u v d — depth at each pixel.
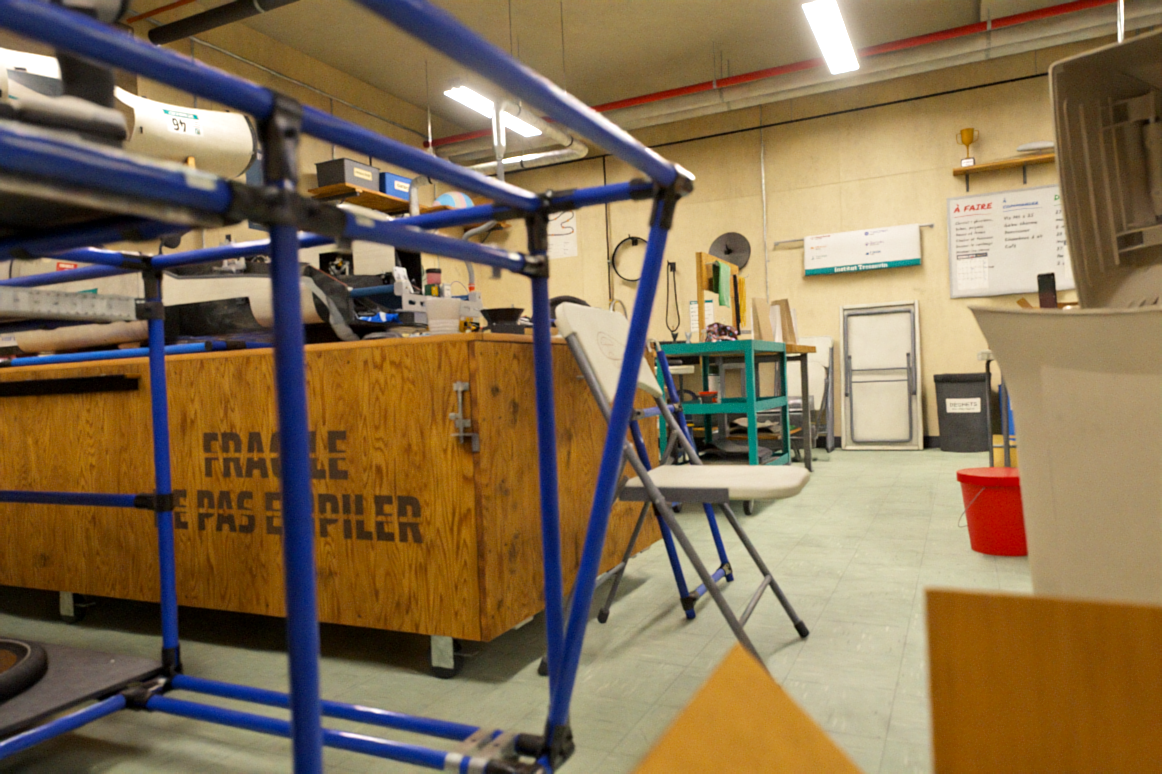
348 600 1.937
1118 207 1.717
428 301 2.024
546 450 1.204
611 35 6.069
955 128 6.332
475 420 1.761
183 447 2.179
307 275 2.349
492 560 1.788
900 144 6.509
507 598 1.840
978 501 2.851
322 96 6.320
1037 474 1.281
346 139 0.825
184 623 2.443
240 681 1.930
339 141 0.821
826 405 6.540
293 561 0.746
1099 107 1.653
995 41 5.574
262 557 2.060
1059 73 1.579
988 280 6.248
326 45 6.035
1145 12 5.217
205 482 2.145
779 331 4.804
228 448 2.102
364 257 2.806
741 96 6.373
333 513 1.950
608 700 1.712
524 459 1.934
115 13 0.782
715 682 0.543
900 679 1.761
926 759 1.405
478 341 1.806
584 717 1.632
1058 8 5.240
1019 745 0.536
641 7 5.635
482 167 6.119
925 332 6.467
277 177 0.739
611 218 7.648
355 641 2.188
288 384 0.745
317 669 0.759
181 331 2.604
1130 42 1.474
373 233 0.855
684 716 0.488
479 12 5.601
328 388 1.946
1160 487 1.150
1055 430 1.245
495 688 1.807
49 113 0.723
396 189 6.480
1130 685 0.511
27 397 2.478
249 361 2.060
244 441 2.076
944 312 6.402
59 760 1.562
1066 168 1.604
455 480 1.789
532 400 1.980
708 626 2.177
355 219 0.828
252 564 2.076
